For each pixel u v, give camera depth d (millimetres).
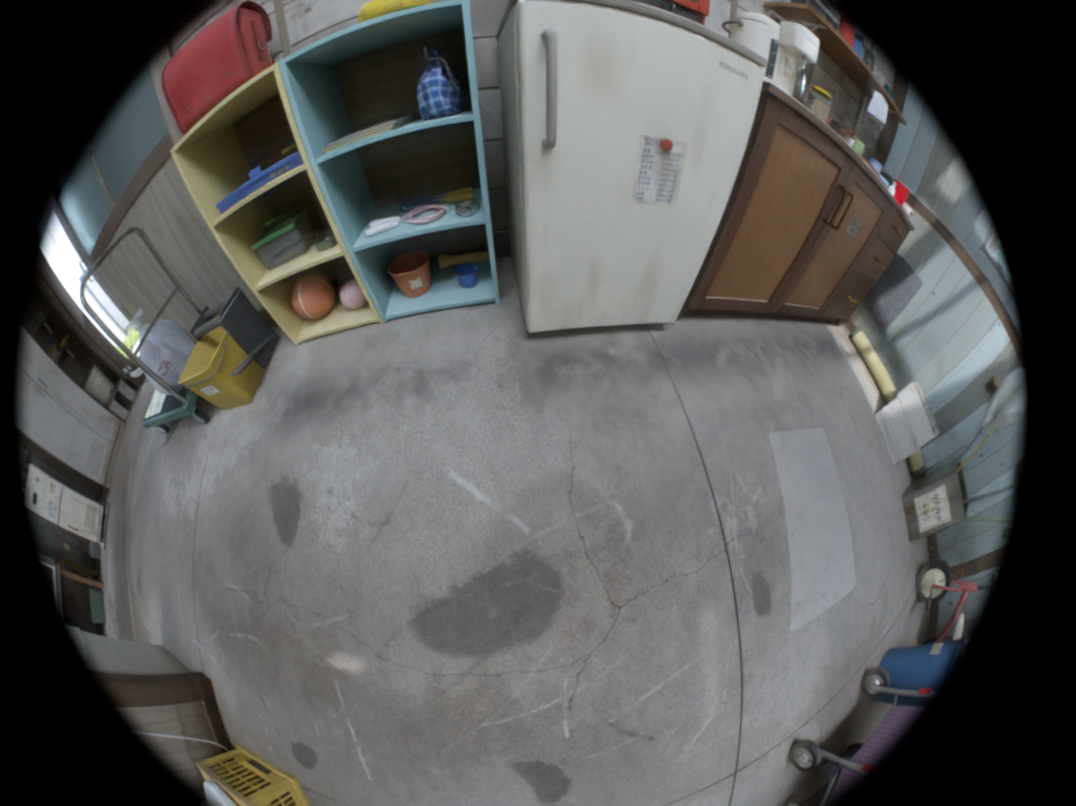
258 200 527
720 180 375
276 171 371
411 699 369
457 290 907
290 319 818
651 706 341
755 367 759
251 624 397
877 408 643
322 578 500
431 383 759
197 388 584
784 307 770
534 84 246
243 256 532
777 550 481
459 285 921
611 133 322
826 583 391
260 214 559
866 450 562
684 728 288
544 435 675
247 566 484
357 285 823
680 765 218
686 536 537
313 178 414
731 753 194
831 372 747
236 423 718
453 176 719
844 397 685
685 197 425
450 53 347
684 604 460
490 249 717
